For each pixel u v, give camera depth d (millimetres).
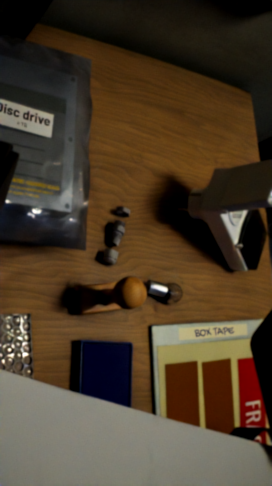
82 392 475
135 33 591
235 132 669
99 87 570
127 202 556
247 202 484
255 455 50
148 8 541
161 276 559
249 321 605
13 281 475
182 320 561
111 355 497
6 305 467
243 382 581
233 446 51
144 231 560
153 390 523
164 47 621
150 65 617
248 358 592
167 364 533
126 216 543
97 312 493
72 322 496
